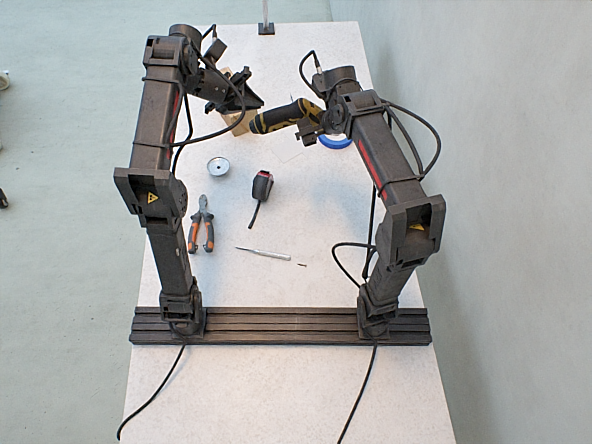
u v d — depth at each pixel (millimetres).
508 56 821
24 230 2019
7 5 2908
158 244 762
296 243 1139
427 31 1222
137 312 992
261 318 990
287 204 1202
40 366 1704
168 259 786
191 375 961
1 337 1761
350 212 1192
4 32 2762
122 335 1773
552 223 718
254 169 1264
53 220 2050
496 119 876
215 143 1313
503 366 905
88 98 2474
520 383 844
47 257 1950
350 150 1309
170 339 961
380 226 655
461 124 1037
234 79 826
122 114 2415
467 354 1077
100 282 1892
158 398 935
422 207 618
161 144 659
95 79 2557
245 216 1179
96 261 1944
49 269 1919
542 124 730
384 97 1713
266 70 1488
